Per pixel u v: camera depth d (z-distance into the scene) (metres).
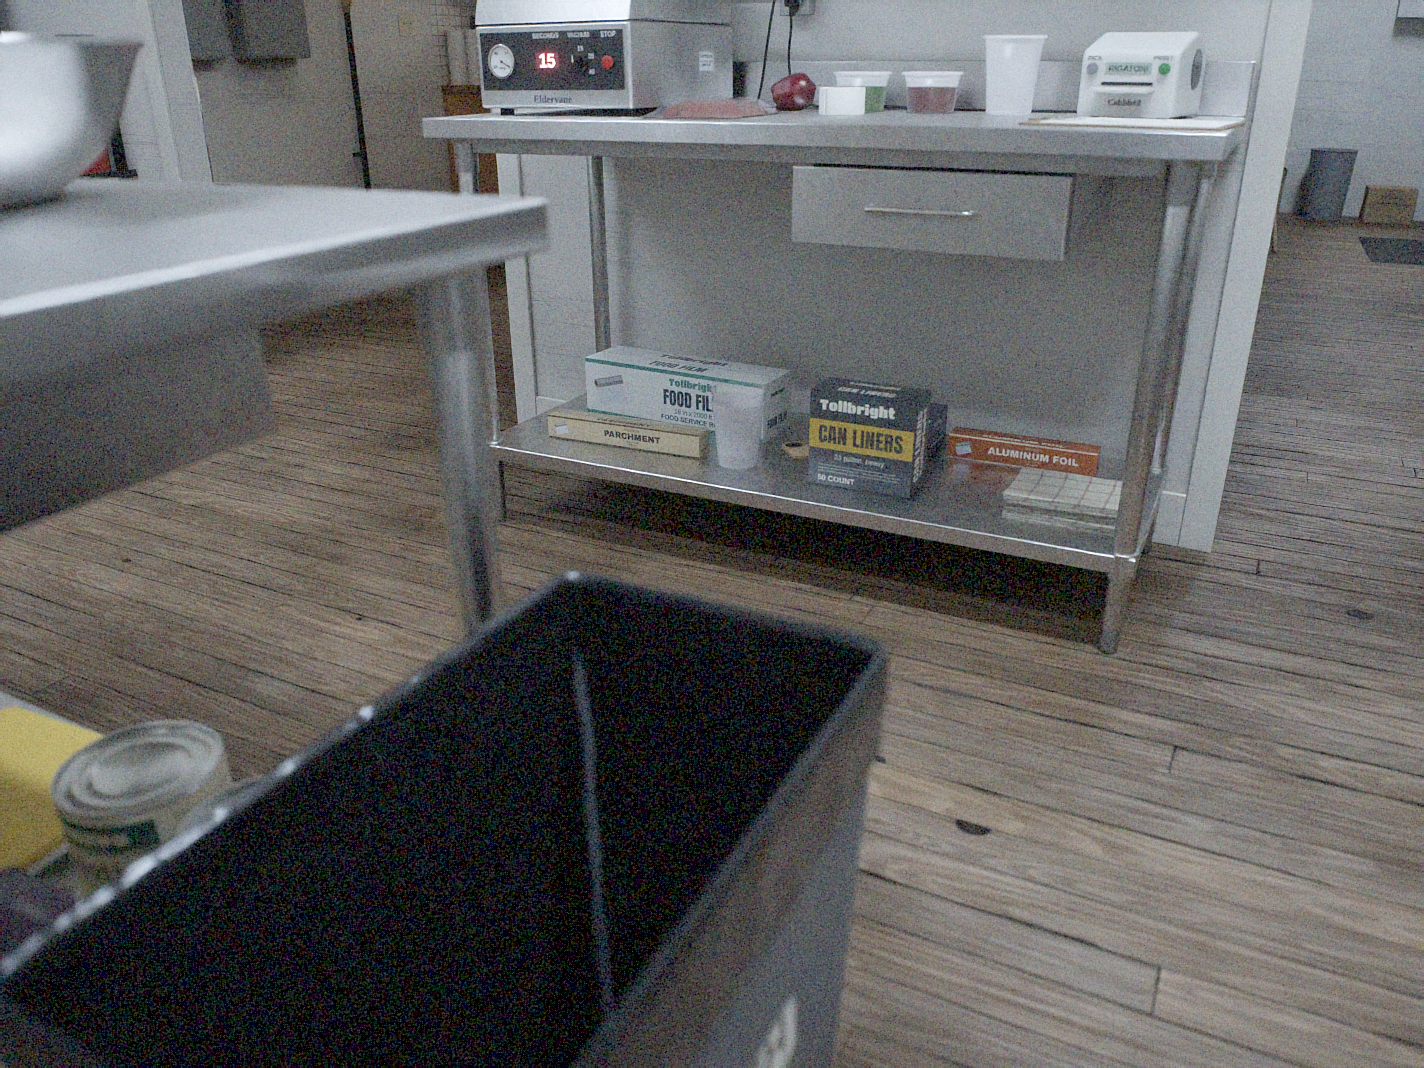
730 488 2.211
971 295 2.420
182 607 2.176
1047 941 1.328
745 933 0.588
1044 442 2.286
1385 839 1.489
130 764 1.057
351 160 5.448
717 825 0.897
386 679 1.915
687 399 2.526
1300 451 2.978
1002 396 2.472
